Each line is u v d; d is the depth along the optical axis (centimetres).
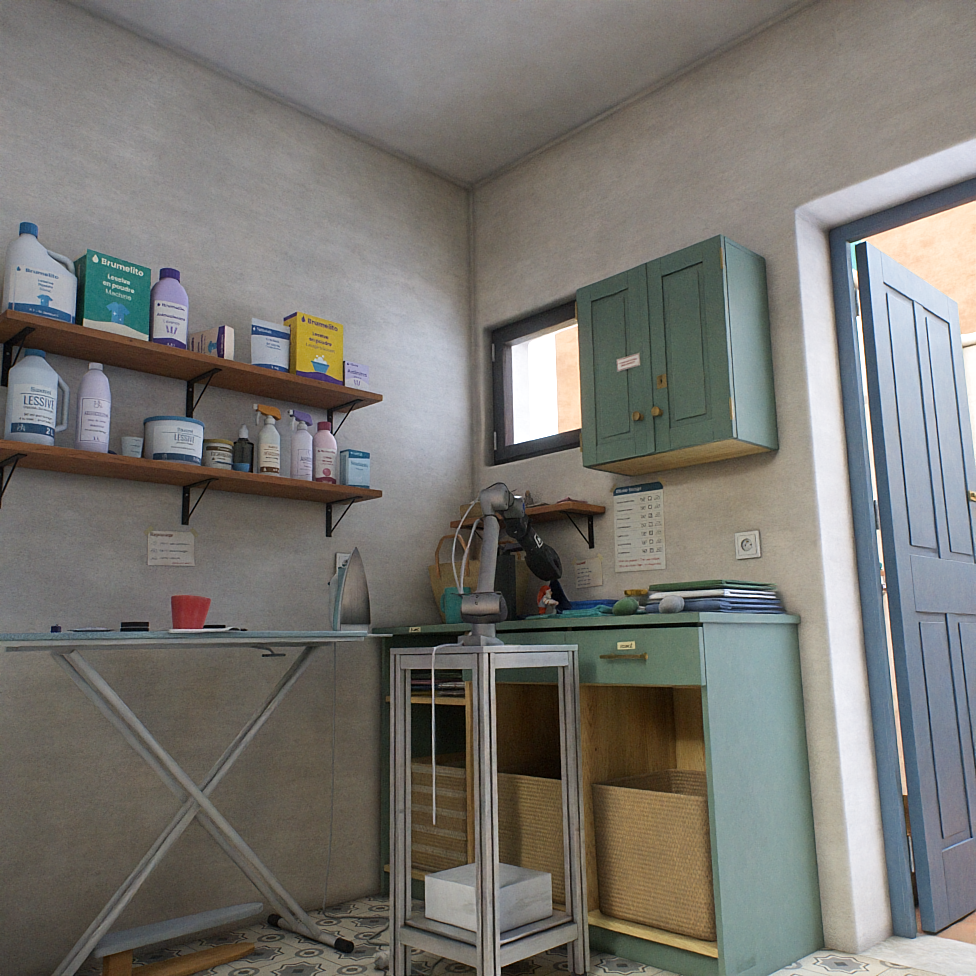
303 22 290.5
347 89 324.7
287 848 290.7
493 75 318.3
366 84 322.0
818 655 260.4
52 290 247.2
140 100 290.7
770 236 286.1
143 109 291.0
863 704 268.1
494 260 378.4
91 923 247.5
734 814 229.1
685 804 231.9
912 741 269.1
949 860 273.3
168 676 271.0
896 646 275.1
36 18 271.2
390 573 334.7
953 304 348.1
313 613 309.1
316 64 310.9
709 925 224.8
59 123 271.4
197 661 278.0
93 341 250.6
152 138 291.7
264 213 317.6
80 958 219.9
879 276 299.5
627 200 329.9
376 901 302.4
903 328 308.9
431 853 298.2
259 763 287.8
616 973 232.3
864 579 276.3
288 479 283.7
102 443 248.6
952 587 307.0
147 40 295.5
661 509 304.4
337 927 275.1
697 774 276.6
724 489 288.0
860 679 269.1
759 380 273.1
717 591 245.9
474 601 241.9
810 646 262.3
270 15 287.2
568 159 353.7
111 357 264.2
